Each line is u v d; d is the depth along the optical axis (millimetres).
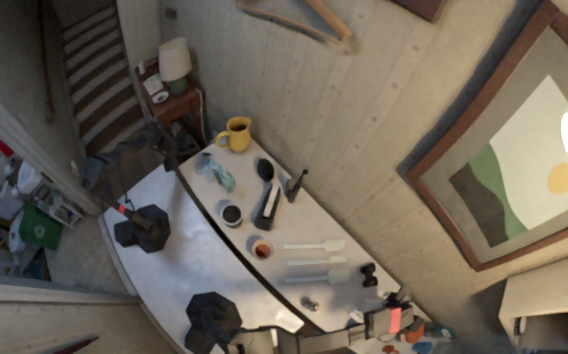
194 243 704
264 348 266
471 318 411
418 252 556
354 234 798
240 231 734
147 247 636
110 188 1390
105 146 1437
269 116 764
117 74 1426
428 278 566
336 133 571
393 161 473
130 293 1030
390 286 708
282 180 862
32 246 601
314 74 493
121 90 1535
